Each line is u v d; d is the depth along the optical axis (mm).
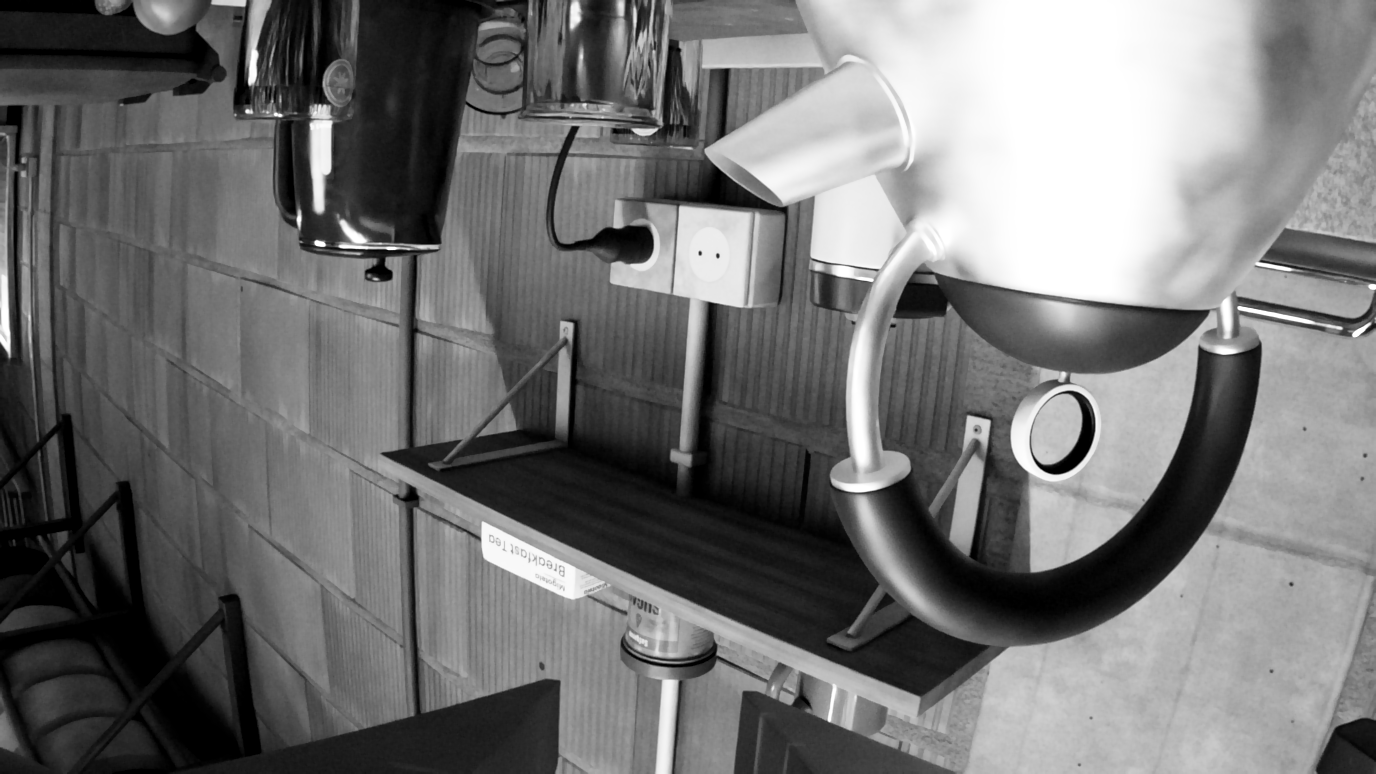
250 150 1699
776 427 921
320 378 1548
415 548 1385
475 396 1242
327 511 1581
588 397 1095
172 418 2159
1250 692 606
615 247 896
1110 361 260
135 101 1621
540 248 1131
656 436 1028
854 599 753
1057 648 717
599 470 1042
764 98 896
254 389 1757
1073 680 708
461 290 1245
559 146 1097
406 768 63
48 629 2372
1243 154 206
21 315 3941
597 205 1060
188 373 2044
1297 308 459
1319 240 413
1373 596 553
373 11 659
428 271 1294
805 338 891
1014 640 293
